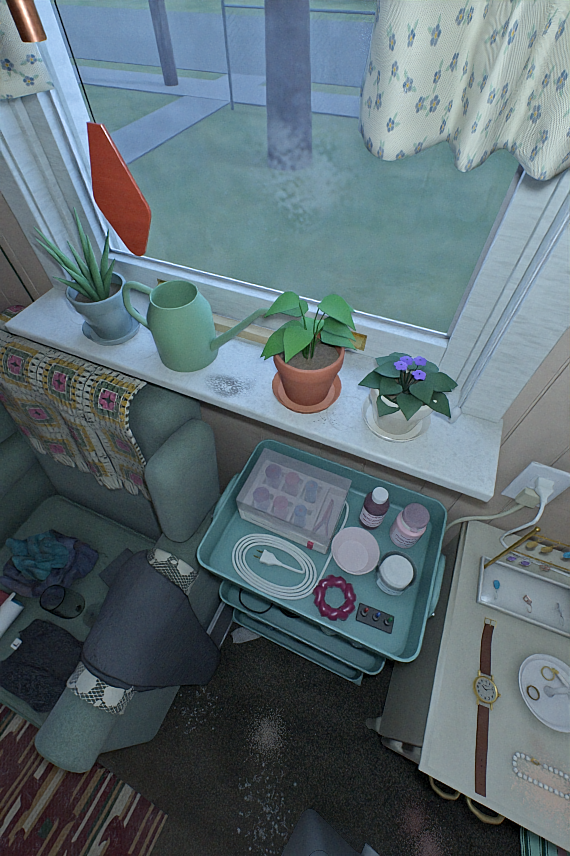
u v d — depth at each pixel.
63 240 0.724
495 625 0.676
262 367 0.663
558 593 0.715
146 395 0.761
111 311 0.647
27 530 1.134
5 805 1.099
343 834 1.058
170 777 1.132
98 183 0.273
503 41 0.235
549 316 0.436
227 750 1.166
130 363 0.673
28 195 0.645
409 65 0.259
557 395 0.521
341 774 1.130
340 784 1.118
